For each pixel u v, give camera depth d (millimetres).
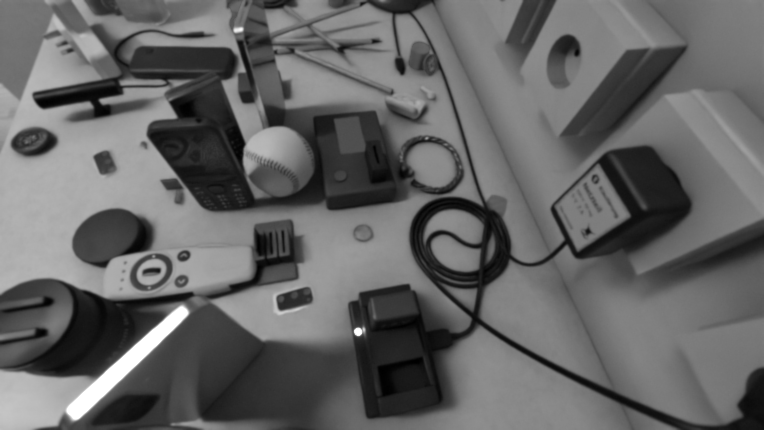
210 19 544
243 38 290
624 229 197
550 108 289
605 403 320
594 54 238
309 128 452
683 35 225
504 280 370
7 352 231
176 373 204
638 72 233
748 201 165
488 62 462
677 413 267
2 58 1057
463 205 409
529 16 319
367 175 386
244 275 335
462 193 420
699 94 196
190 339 193
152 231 368
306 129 451
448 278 367
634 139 218
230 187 348
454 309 351
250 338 274
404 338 296
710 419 243
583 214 223
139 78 473
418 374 305
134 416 185
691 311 246
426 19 585
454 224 399
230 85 479
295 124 453
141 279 321
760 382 162
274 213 389
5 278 334
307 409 300
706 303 235
